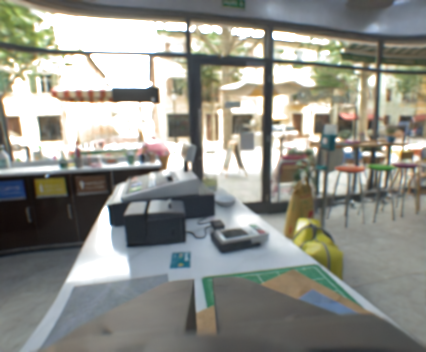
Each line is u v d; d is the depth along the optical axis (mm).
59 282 1926
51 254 2378
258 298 86
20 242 2304
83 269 626
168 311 78
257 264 646
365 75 13882
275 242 768
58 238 2392
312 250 1845
